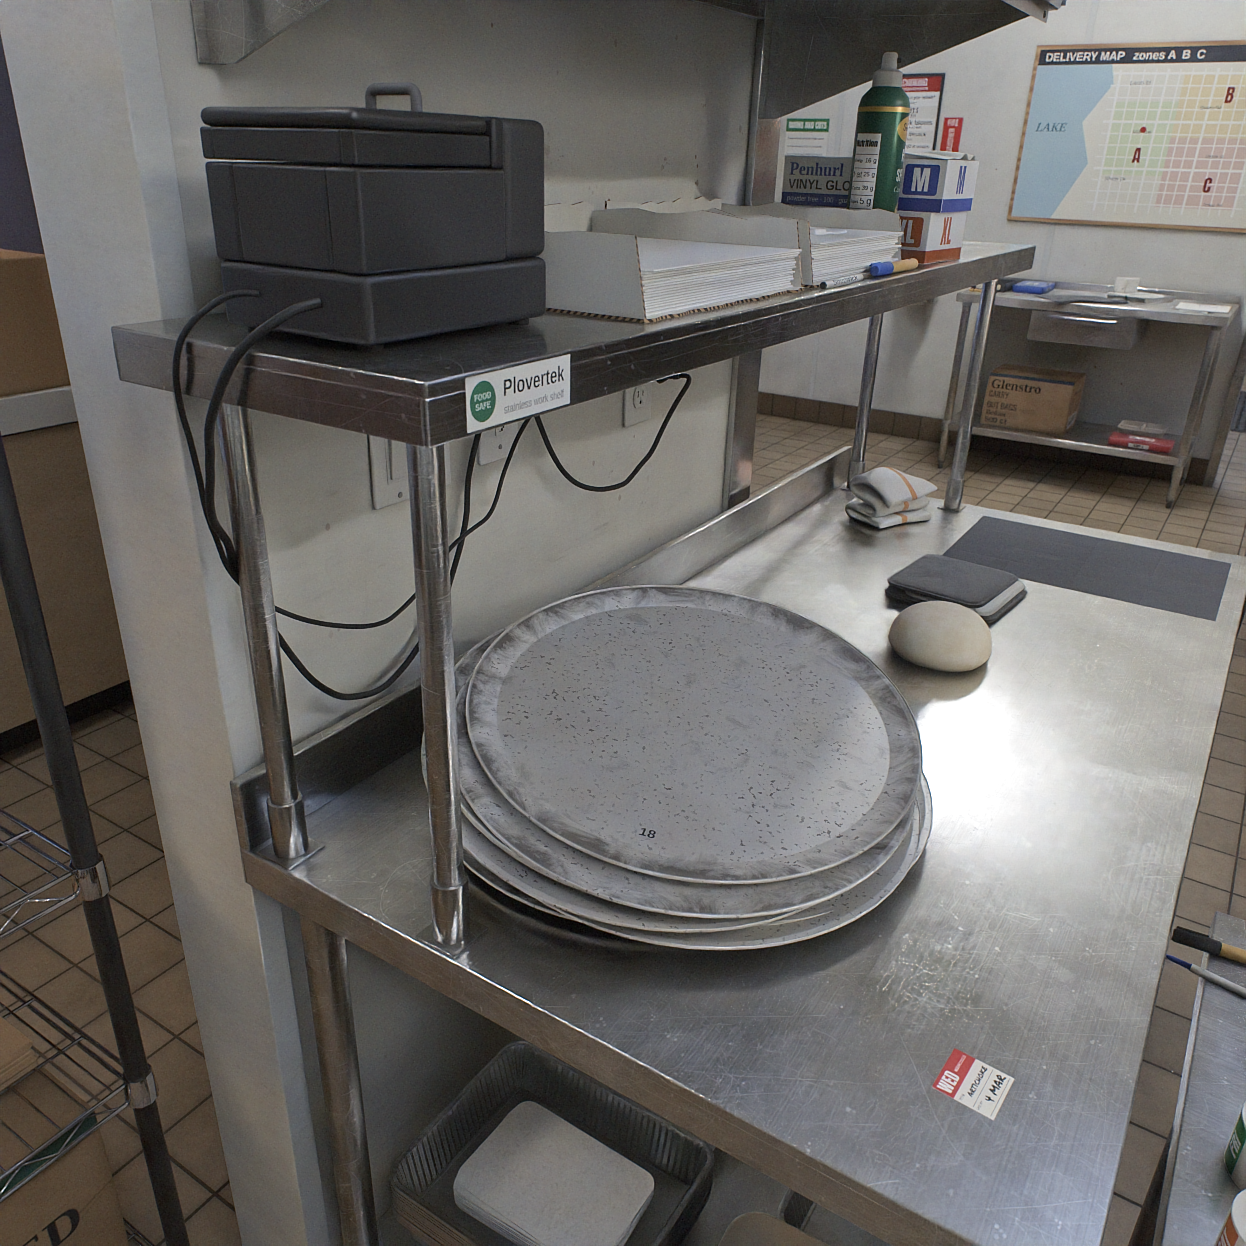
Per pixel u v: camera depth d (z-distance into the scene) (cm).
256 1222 131.2
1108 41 484.7
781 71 146.8
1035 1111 71.8
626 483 134.5
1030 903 92.1
